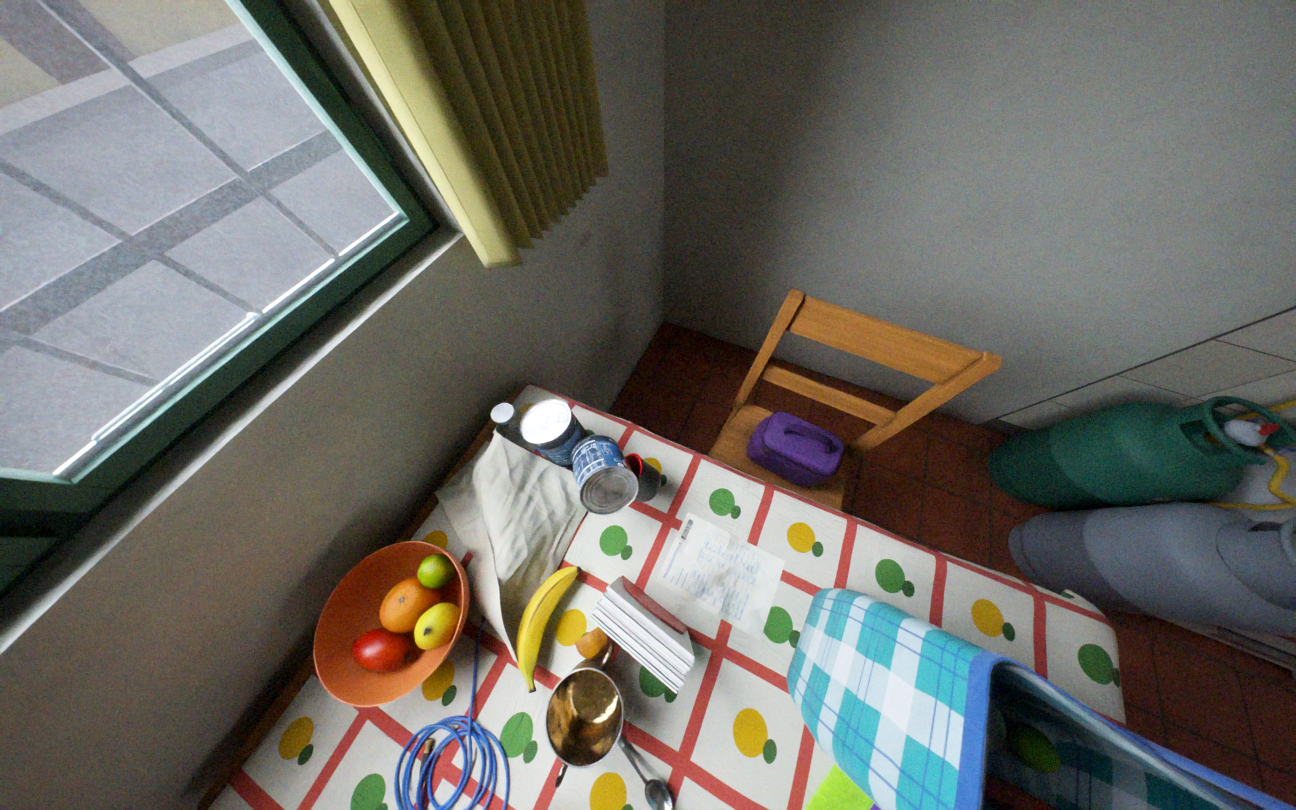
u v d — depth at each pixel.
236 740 0.454
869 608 0.342
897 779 0.226
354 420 0.441
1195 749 0.899
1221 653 1.003
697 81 0.782
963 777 0.195
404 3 0.256
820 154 0.806
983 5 0.527
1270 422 0.774
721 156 0.907
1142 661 1.001
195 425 0.334
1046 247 0.772
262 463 0.363
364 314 0.409
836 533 0.539
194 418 0.317
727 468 0.601
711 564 0.523
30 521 0.261
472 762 0.416
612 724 0.410
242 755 0.422
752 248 1.120
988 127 0.645
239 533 0.367
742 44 0.692
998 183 0.711
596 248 0.835
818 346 1.398
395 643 0.434
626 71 0.665
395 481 0.545
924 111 0.665
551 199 0.514
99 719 0.311
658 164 0.962
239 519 0.362
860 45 0.624
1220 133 0.530
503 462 0.512
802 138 0.793
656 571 0.520
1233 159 0.547
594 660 0.429
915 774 0.218
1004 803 0.367
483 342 0.606
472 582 0.517
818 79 0.691
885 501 1.258
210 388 0.319
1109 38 0.502
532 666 0.443
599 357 1.134
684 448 0.625
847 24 0.608
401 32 0.267
